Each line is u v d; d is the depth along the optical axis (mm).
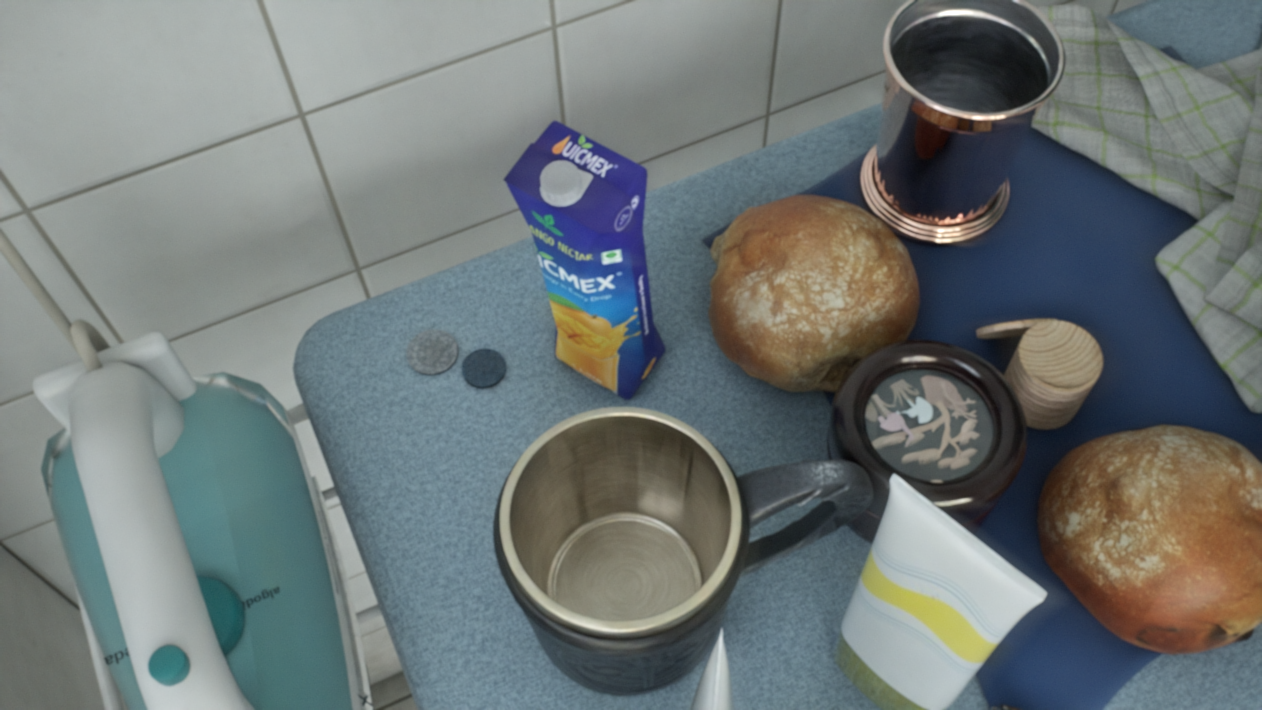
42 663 875
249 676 491
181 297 764
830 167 687
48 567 943
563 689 546
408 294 651
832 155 691
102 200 674
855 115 708
